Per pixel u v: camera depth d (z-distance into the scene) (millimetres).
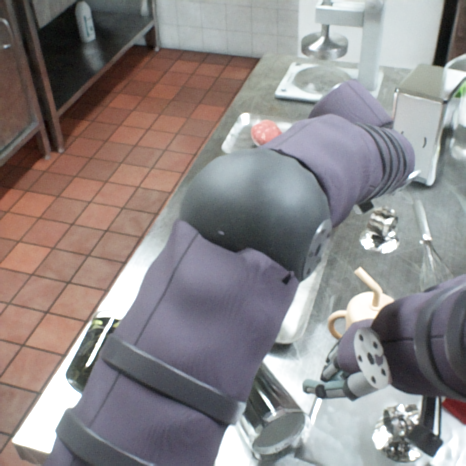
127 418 349
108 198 2701
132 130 3119
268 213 373
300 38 2838
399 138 662
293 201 379
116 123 3174
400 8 2625
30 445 817
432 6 2582
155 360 354
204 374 357
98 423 351
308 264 398
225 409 365
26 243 2495
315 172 424
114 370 364
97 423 352
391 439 790
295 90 1494
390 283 1022
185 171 2844
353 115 704
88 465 344
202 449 362
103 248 2457
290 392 868
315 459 791
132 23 3630
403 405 773
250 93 1517
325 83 1500
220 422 368
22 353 2073
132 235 2515
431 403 531
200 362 356
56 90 3034
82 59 3286
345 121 493
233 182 380
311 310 982
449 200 1182
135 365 356
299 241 381
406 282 1022
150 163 2895
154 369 353
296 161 414
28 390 1964
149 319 367
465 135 1351
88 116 3235
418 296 436
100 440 344
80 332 2135
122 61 3717
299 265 388
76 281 2321
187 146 2995
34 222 2592
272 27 3552
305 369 897
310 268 407
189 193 400
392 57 2767
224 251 371
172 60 3703
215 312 363
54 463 354
